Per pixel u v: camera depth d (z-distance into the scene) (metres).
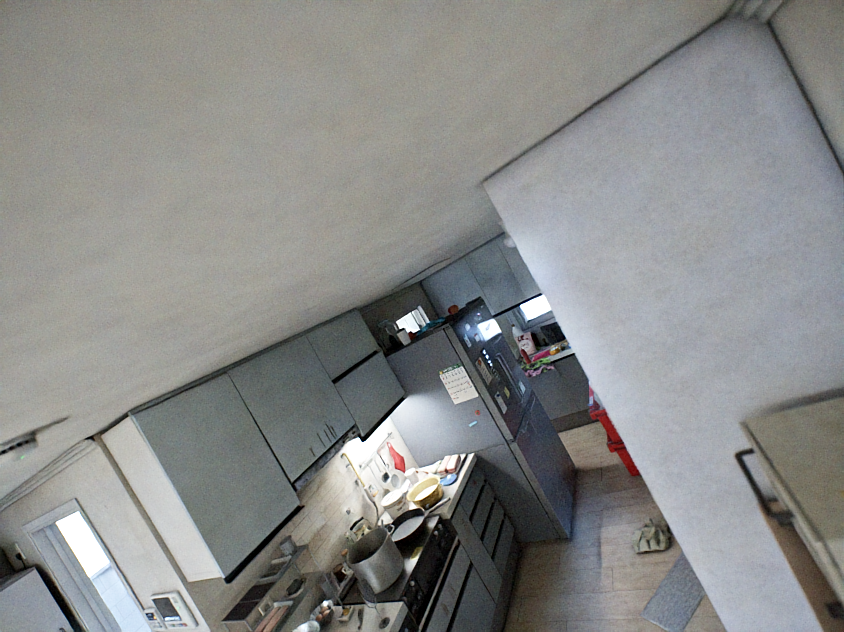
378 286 2.355
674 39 0.700
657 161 0.830
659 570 2.324
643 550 2.480
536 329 4.796
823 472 0.640
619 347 0.960
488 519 2.839
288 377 2.281
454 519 2.506
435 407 3.058
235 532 1.705
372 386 2.838
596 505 3.083
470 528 2.599
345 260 1.019
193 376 1.662
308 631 1.957
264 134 0.320
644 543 2.493
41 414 0.836
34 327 0.429
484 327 3.326
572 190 0.911
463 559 2.410
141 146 0.260
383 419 2.836
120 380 0.939
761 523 0.934
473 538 2.579
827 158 0.723
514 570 2.873
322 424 2.332
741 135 0.764
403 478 3.184
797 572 0.735
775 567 0.948
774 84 0.726
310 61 0.269
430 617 2.024
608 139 0.855
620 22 0.495
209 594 1.822
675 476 0.987
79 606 2.490
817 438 0.706
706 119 0.779
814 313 0.790
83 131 0.225
